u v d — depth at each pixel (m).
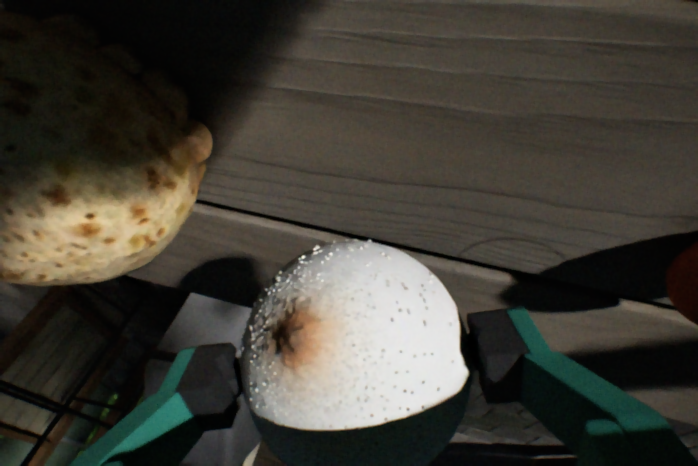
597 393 0.070
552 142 0.145
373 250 0.104
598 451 0.062
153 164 0.137
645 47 0.114
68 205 0.119
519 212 0.176
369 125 0.161
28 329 2.266
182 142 0.154
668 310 0.207
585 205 0.163
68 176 0.117
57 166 0.114
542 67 0.125
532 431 2.598
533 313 0.236
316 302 0.086
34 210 0.115
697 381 0.246
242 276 0.302
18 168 0.110
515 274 0.219
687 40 0.110
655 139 0.134
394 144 0.165
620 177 0.149
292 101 0.162
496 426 2.728
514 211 0.176
